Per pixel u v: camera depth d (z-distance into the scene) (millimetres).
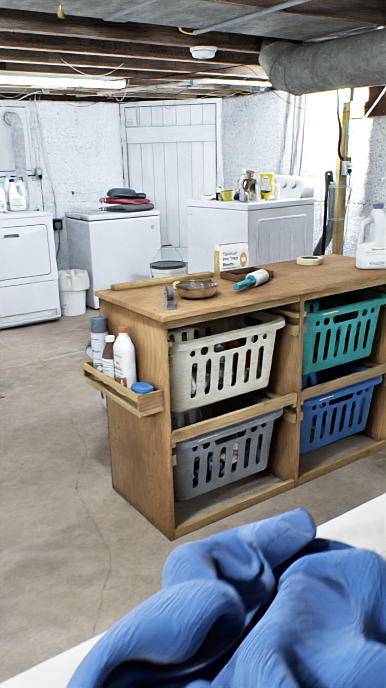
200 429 2112
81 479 2592
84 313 5356
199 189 6156
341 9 2492
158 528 2223
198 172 6107
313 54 2869
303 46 2988
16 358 4192
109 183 6198
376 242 2471
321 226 5086
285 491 2456
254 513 2315
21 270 4818
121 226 5380
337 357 2550
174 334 2440
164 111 5994
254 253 4211
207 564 605
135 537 2188
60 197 5940
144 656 488
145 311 1945
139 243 5520
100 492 2488
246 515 2303
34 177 5746
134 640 484
